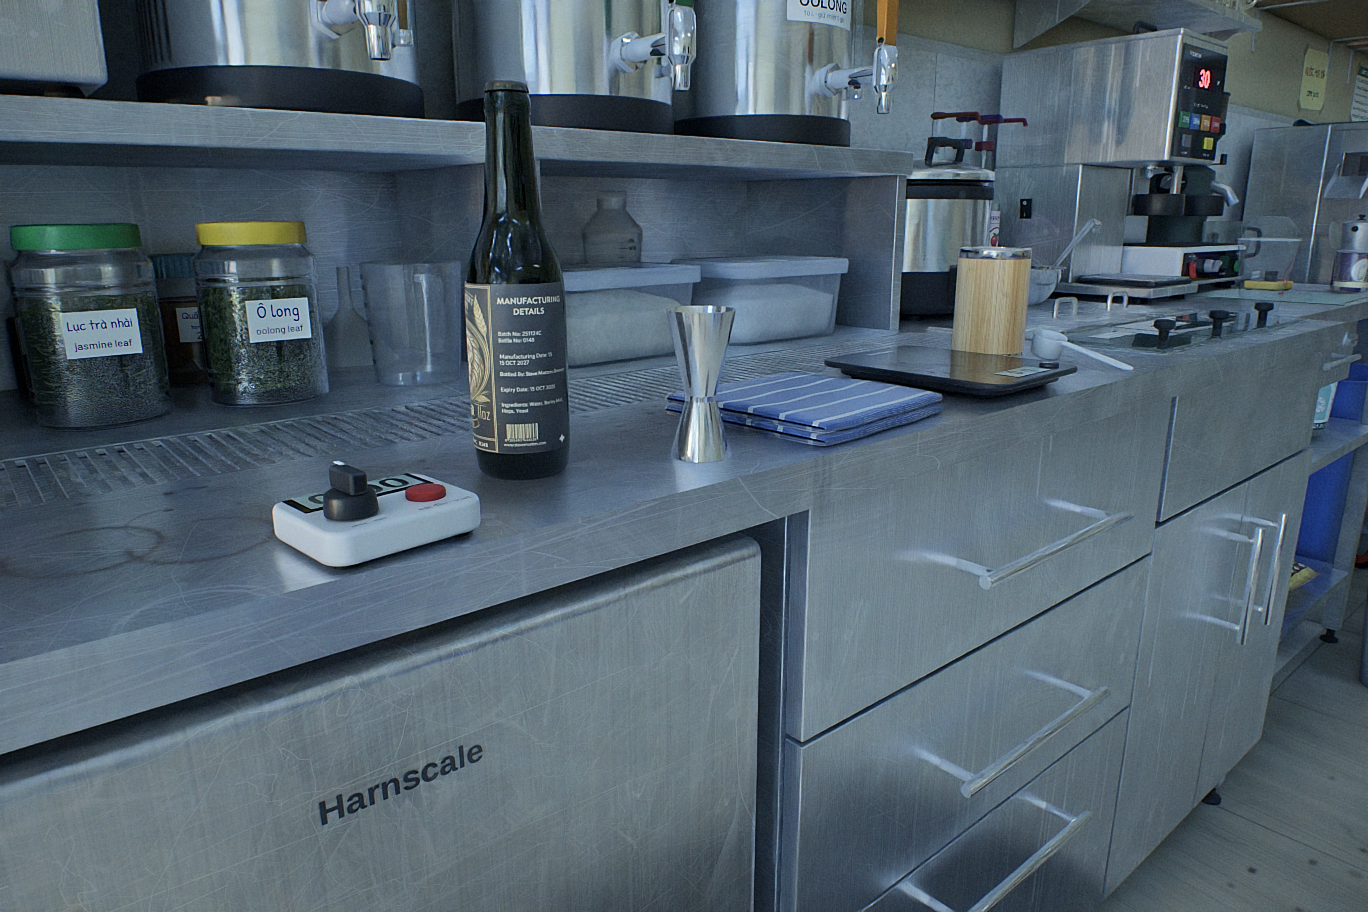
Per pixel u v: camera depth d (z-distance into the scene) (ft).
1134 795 3.871
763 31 3.480
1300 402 4.367
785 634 2.194
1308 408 4.475
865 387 2.464
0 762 1.173
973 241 4.474
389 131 2.475
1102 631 3.289
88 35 2.030
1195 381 3.310
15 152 2.248
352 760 1.451
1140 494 3.274
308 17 2.339
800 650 2.163
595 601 1.724
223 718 1.312
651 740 1.889
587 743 1.774
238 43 2.300
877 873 2.574
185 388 2.829
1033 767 3.128
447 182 3.180
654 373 3.063
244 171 3.145
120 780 1.228
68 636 1.140
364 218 3.448
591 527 1.610
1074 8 5.753
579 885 1.834
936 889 2.833
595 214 4.119
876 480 2.137
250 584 1.304
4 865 1.154
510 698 1.632
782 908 2.383
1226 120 8.561
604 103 2.972
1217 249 6.220
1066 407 2.688
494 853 1.676
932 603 2.481
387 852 1.526
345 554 1.333
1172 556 3.607
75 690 1.125
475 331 1.744
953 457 2.336
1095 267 5.824
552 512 1.619
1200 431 3.563
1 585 1.300
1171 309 4.910
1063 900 3.570
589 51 2.921
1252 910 4.407
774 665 2.230
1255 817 5.101
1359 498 6.861
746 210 4.713
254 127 2.254
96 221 2.890
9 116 1.934
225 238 2.403
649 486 1.772
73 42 2.015
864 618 2.283
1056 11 5.844
